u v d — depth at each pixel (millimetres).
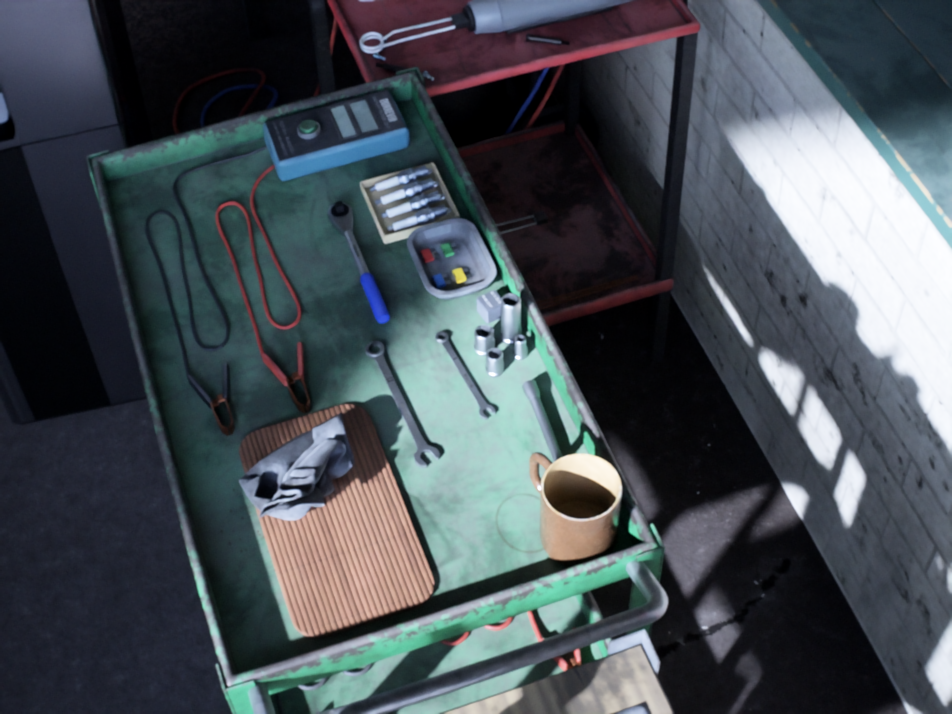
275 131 1828
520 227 2589
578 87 2661
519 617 1793
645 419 2569
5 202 2139
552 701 1215
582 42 2033
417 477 1526
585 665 1237
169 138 1819
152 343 1652
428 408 1584
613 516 1395
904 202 1779
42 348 2409
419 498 1509
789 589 2336
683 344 2678
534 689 1223
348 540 1470
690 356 2659
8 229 2183
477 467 1533
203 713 2212
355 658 1370
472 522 1489
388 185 1793
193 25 3339
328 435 1516
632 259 2541
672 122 2200
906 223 1790
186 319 1675
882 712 2183
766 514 2433
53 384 2487
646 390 2611
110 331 2422
